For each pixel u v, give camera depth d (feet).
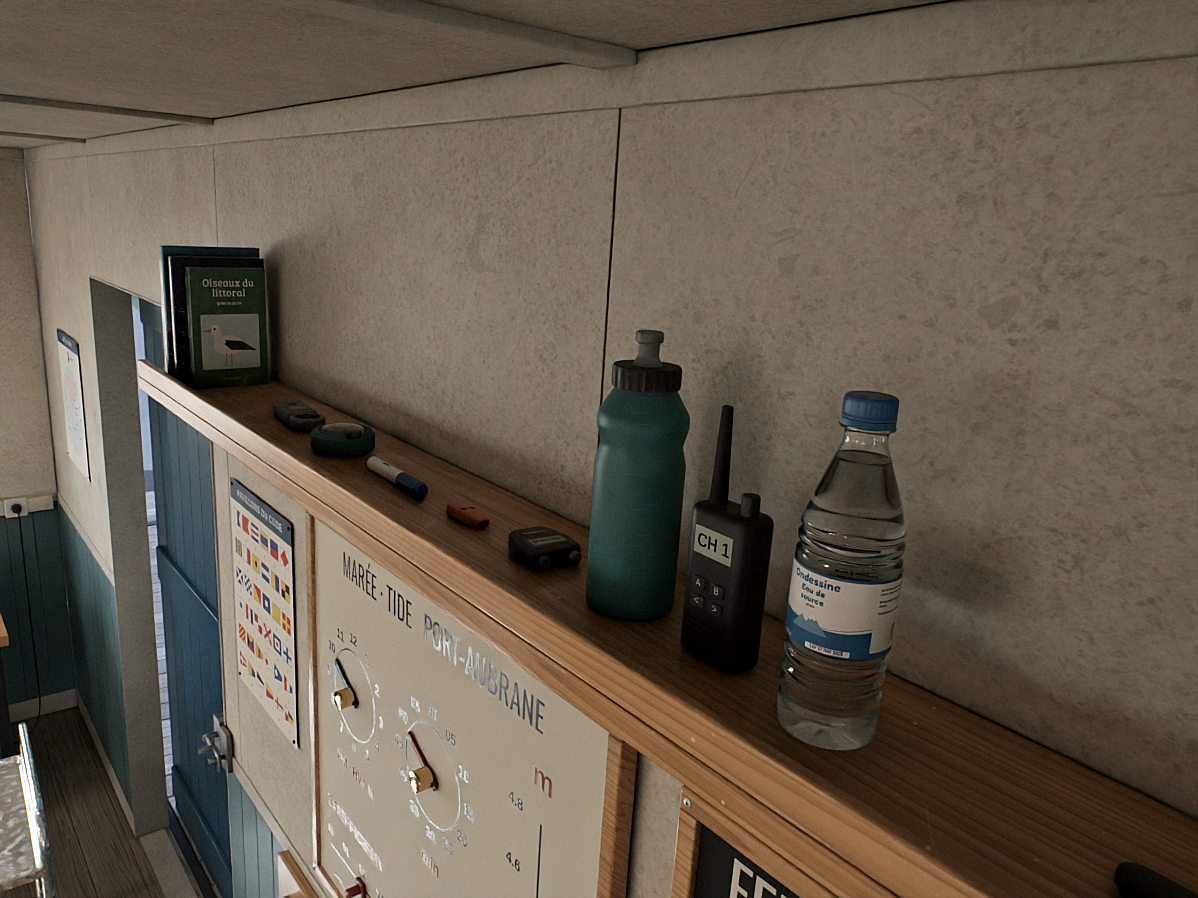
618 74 2.591
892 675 2.087
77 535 11.608
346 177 4.124
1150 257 1.590
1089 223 1.662
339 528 2.966
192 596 9.089
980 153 1.807
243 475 5.853
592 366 2.866
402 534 2.598
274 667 5.747
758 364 2.326
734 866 2.404
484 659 3.482
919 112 1.899
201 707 9.572
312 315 4.630
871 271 2.034
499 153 3.137
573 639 1.982
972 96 1.806
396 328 3.906
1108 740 1.743
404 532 2.586
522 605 2.132
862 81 1.979
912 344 1.974
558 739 3.139
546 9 2.093
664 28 2.219
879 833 1.393
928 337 1.942
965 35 1.787
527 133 2.995
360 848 4.767
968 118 1.818
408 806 4.214
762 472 2.358
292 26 2.474
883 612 1.691
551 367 3.041
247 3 2.220
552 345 3.022
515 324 3.181
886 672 2.099
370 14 2.075
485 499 3.199
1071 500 1.746
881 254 2.009
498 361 3.296
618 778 2.849
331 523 3.015
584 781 3.042
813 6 1.918
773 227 2.237
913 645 2.060
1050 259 1.724
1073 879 1.446
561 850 3.207
